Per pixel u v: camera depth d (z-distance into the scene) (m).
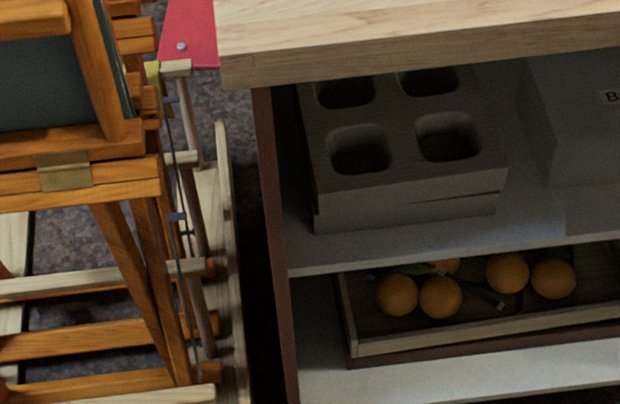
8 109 0.897
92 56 0.809
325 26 0.738
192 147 1.754
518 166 1.177
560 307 1.427
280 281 1.081
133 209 1.080
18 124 0.913
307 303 1.518
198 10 2.093
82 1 0.764
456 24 0.734
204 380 1.515
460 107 1.121
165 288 1.187
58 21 0.754
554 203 1.141
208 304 1.640
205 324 1.479
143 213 1.087
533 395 1.537
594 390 1.538
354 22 0.740
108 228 0.987
